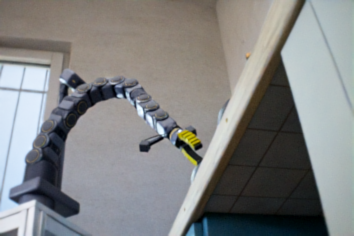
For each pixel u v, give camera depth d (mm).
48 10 2799
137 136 2344
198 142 1184
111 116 2389
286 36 591
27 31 2651
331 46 476
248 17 2490
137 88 1465
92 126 2326
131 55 2693
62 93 1700
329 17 484
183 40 2866
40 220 1014
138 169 2225
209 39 2922
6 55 2590
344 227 421
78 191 2086
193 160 1222
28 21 2705
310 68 519
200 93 2615
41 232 1000
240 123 721
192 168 2291
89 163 2190
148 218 2074
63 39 2667
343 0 457
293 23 575
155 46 2781
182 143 1279
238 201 928
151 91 2551
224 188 887
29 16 2734
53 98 2467
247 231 940
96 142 2272
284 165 838
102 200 2084
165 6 3044
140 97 1409
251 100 682
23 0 2814
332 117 464
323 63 491
